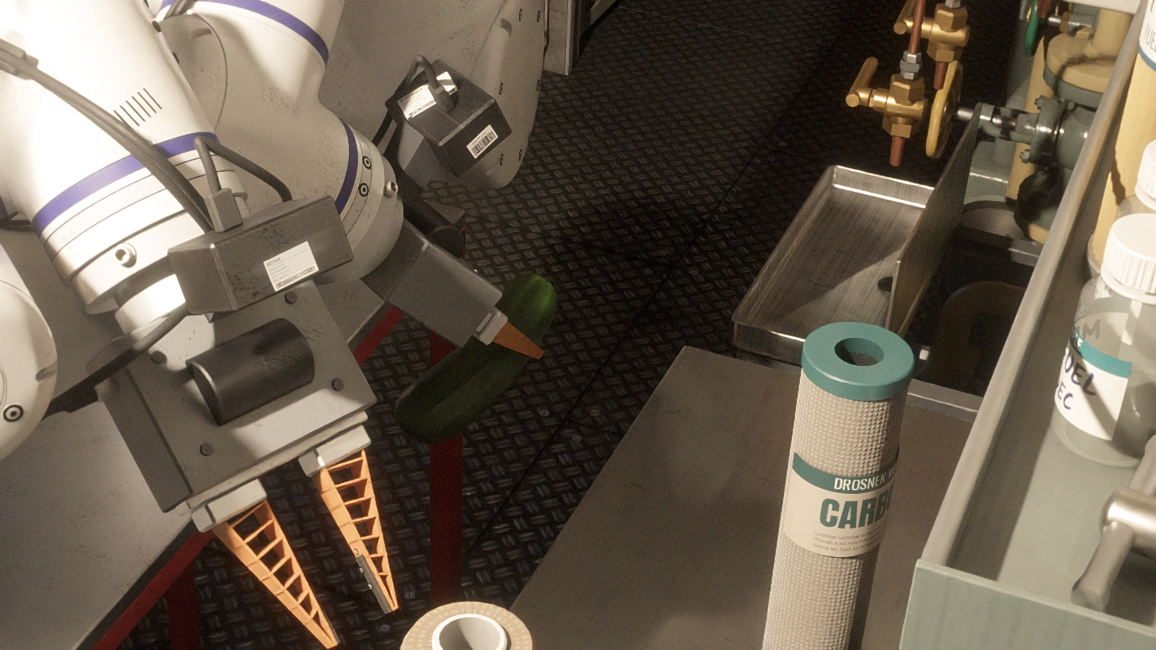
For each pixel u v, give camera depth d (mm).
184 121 868
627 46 3885
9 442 749
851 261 1714
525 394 2819
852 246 1737
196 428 849
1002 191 2342
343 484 895
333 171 1035
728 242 3228
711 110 3653
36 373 738
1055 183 1858
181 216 851
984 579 576
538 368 2879
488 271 3111
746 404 1390
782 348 1569
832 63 3860
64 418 1314
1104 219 858
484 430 2738
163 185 824
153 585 1204
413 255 1093
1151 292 705
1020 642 579
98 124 814
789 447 1347
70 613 1147
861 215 1787
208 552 2482
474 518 2567
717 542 1254
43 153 847
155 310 857
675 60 3839
